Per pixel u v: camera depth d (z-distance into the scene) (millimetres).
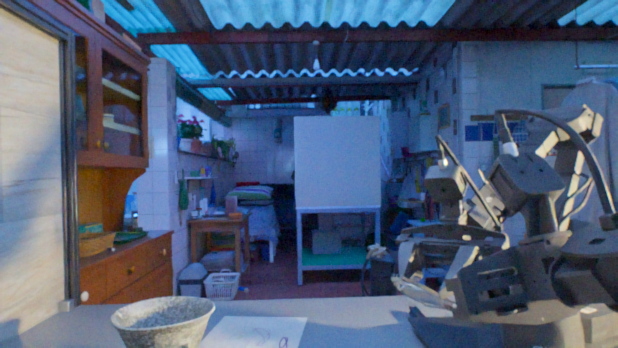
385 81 5193
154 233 2395
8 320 896
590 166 294
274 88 5949
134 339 670
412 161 5583
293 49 4338
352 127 4448
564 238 328
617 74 3941
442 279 4315
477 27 3876
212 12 3371
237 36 3760
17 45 943
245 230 5102
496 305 334
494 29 3818
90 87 1846
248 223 5115
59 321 1010
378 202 4464
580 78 3932
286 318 1001
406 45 4364
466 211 589
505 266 347
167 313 810
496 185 360
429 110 4915
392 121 5987
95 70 1897
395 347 821
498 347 728
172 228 3937
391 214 5734
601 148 2210
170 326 662
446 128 4356
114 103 2524
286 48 4360
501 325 754
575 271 296
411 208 5733
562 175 771
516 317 334
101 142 1875
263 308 1082
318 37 3778
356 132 4450
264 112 7434
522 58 3917
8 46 913
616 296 281
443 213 582
